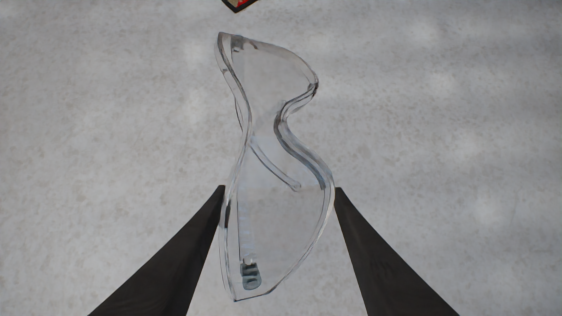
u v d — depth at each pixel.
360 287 0.101
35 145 0.378
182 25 0.445
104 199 0.355
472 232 0.346
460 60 0.428
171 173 0.367
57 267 0.329
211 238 0.125
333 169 0.371
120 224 0.346
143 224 0.346
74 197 0.356
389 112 0.398
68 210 0.351
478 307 0.318
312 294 0.322
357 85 0.412
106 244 0.338
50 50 0.429
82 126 0.388
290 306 0.318
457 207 0.355
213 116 0.394
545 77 0.420
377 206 0.355
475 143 0.384
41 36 0.438
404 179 0.367
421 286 0.085
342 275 0.329
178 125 0.389
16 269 0.328
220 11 0.455
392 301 0.080
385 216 0.351
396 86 0.412
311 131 0.388
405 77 0.417
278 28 0.444
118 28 0.443
